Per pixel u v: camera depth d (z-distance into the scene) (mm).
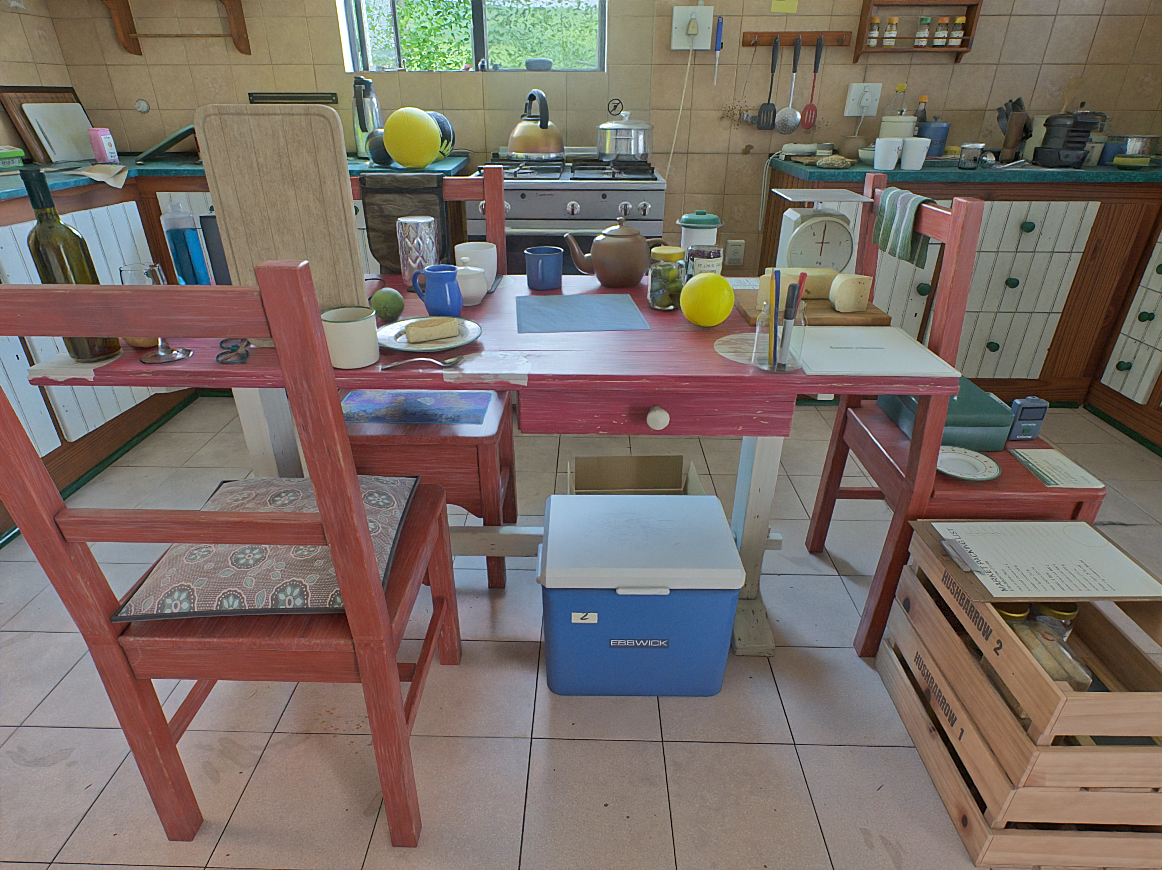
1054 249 2388
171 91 2757
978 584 1099
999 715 1026
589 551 1282
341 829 1138
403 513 1144
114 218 2211
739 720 1337
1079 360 2604
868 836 1128
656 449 2366
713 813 1164
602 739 1300
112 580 1724
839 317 1245
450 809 1170
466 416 1567
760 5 2563
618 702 1377
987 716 1055
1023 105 2481
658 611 1270
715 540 1314
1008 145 2431
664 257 1290
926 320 2544
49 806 1175
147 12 2627
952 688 1160
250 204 1037
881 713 1353
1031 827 1132
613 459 1796
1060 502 1295
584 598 1256
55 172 2242
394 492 1172
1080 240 2371
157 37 2619
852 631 1561
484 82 2711
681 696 1391
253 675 961
